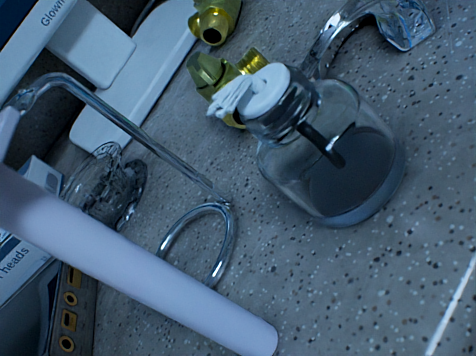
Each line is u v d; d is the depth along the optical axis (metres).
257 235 0.251
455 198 0.183
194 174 0.267
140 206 0.361
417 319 0.168
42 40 0.463
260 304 0.224
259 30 0.379
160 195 0.348
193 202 0.312
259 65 0.310
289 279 0.219
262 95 0.186
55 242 0.152
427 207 0.189
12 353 0.306
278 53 0.338
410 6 0.262
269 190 0.264
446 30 0.234
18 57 0.454
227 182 0.297
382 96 0.241
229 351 0.221
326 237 0.217
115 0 0.634
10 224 0.146
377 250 0.195
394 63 0.248
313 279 0.210
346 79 0.269
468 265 0.167
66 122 0.624
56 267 0.330
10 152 0.596
